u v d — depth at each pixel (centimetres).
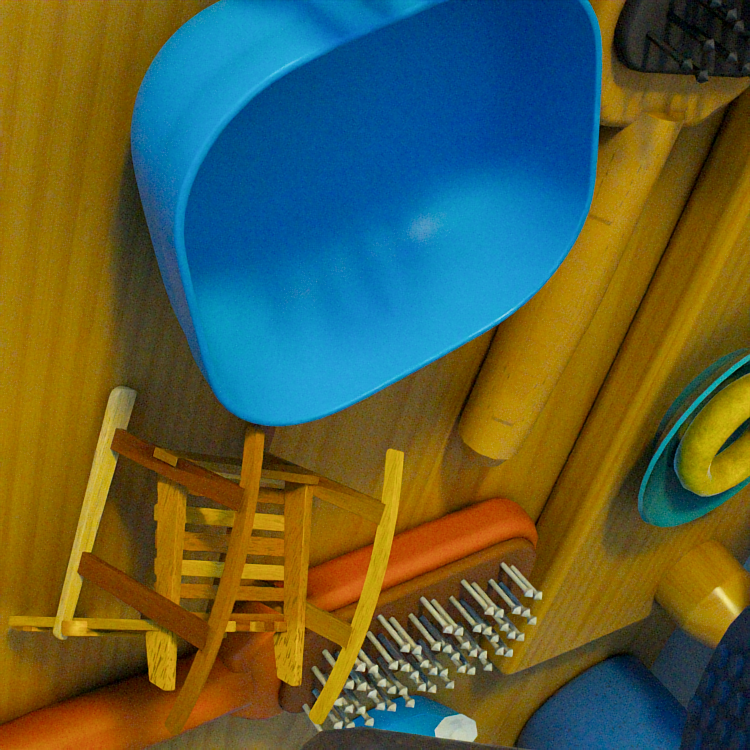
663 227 41.8
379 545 33.3
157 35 26.5
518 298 31.6
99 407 32.8
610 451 46.0
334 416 38.6
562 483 48.3
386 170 32.0
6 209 27.2
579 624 53.7
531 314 38.1
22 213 27.5
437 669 45.0
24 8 24.3
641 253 42.1
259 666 42.2
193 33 24.5
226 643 41.7
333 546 43.3
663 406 44.9
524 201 31.9
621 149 34.8
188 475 30.7
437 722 54.5
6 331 29.4
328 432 38.9
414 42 29.7
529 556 46.8
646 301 43.4
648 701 62.7
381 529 33.3
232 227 30.5
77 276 29.6
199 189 29.0
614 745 61.1
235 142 28.9
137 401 33.4
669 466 46.9
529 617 46.8
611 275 37.6
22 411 31.3
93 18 25.3
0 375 30.2
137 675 41.4
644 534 51.3
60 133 26.7
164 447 35.2
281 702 44.1
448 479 44.6
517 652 52.4
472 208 32.6
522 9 28.3
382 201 32.4
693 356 43.8
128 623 31.8
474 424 40.7
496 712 61.4
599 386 46.2
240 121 28.6
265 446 36.6
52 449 32.8
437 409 41.4
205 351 26.5
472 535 45.1
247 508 29.4
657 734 61.2
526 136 31.0
